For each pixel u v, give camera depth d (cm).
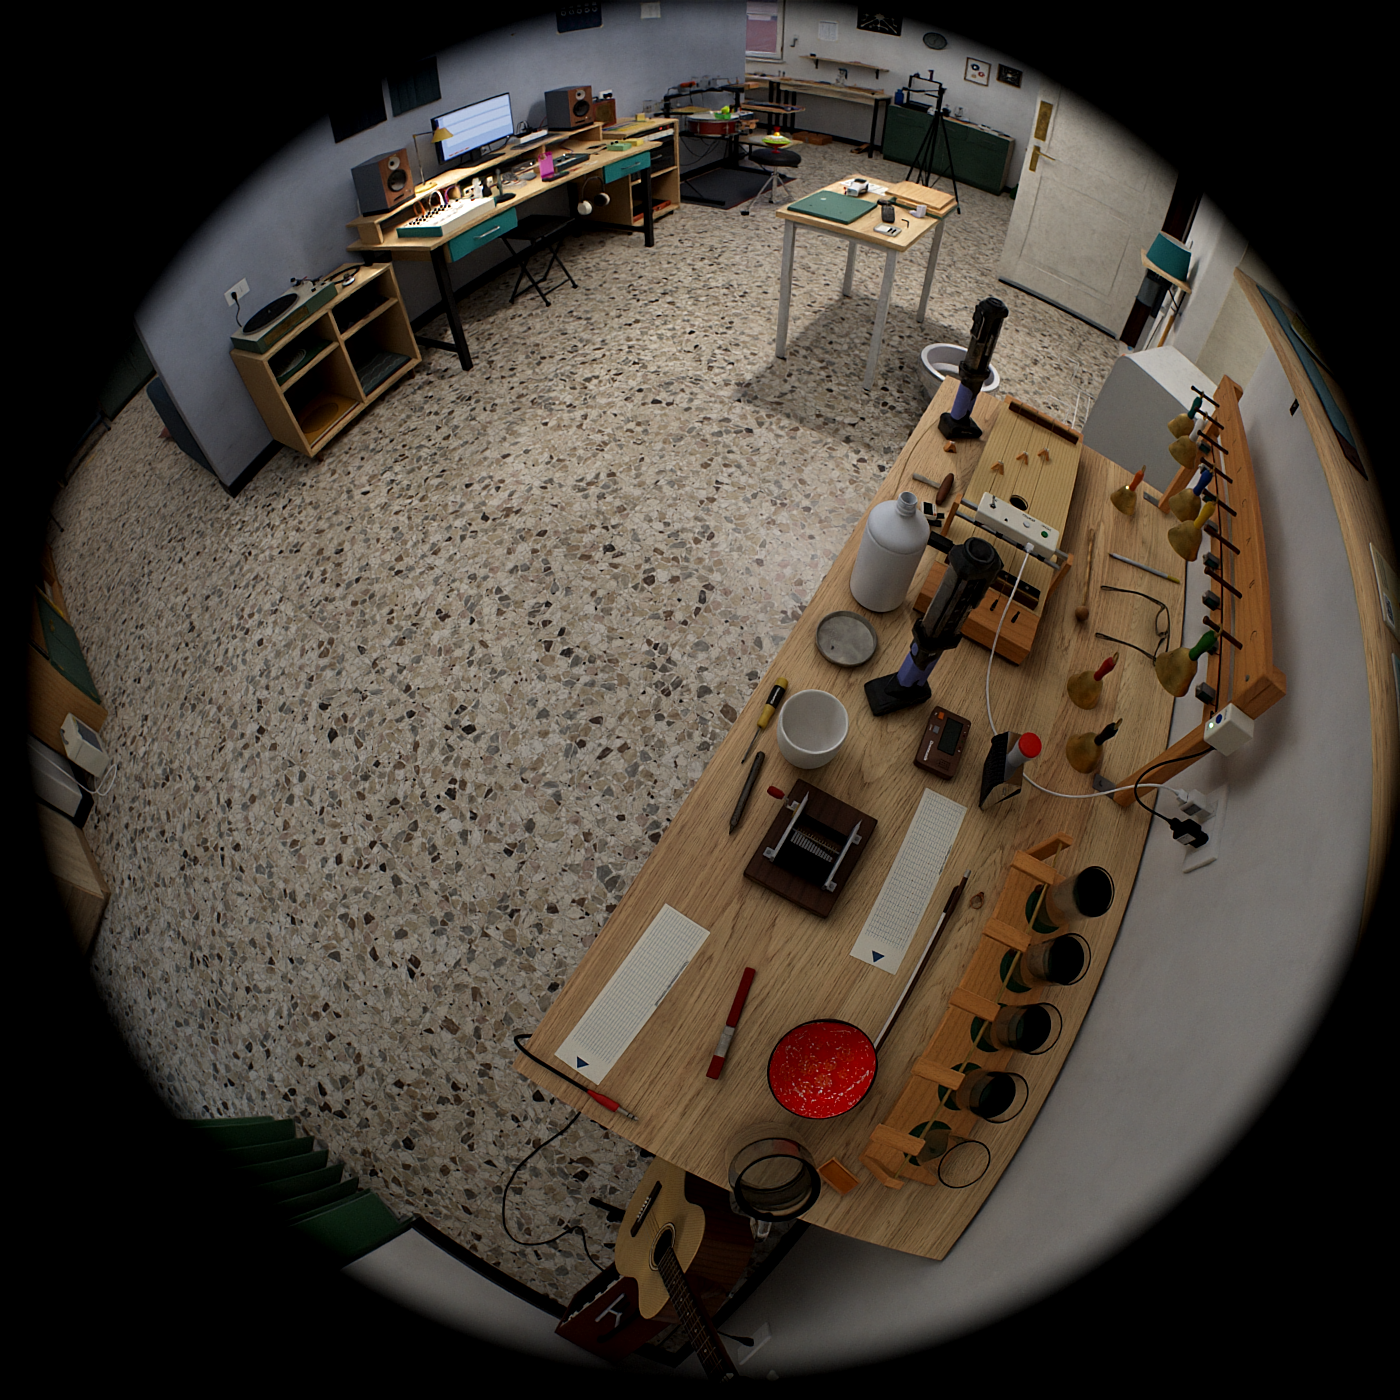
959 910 80.4
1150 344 202.2
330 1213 83.2
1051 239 260.1
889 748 91.1
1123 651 99.1
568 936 149.4
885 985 76.1
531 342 259.6
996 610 95.4
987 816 86.4
